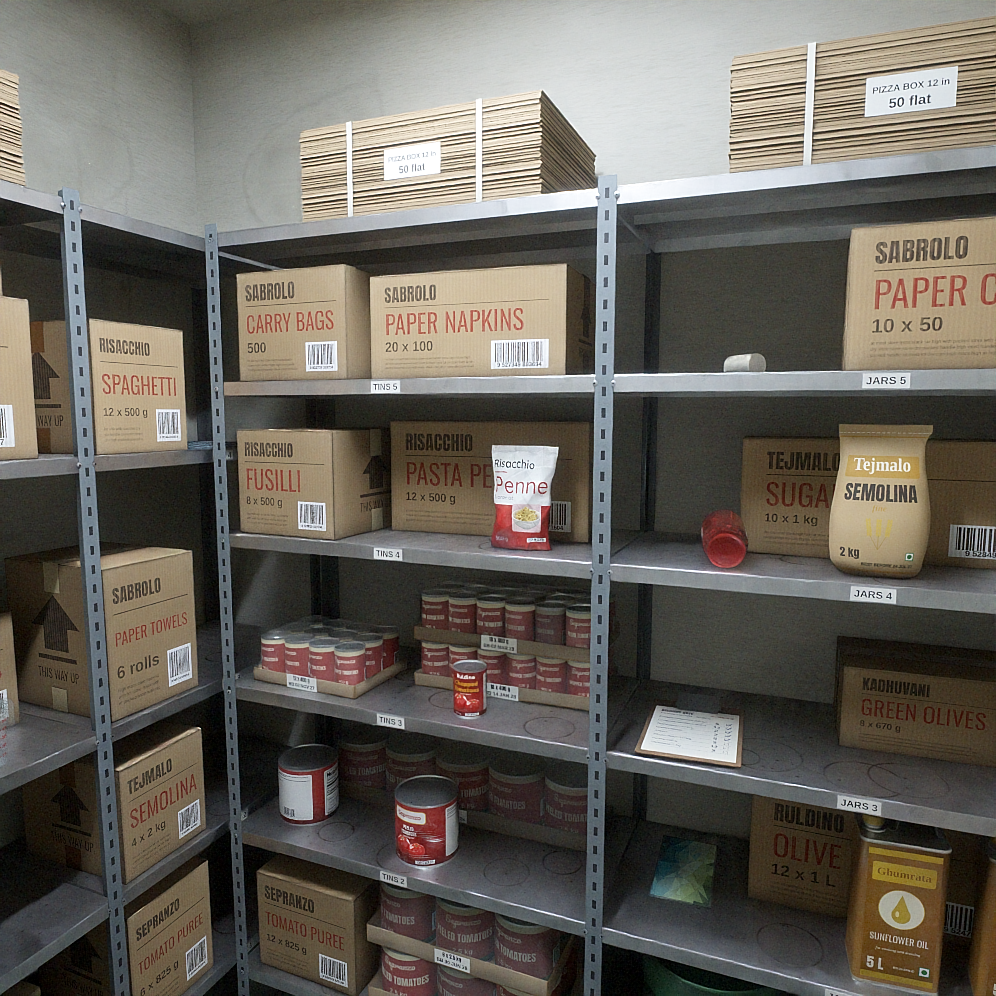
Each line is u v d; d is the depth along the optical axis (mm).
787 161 1256
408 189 1531
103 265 1980
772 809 1575
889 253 1226
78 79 1901
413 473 1803
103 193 1987
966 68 1151
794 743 1516
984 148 1136
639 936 1496
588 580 1936
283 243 1804
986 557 1385
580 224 1588
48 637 1656
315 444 1681
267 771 2187
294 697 1764
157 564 1697
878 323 1243
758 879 1602
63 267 1461
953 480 1393
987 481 1372
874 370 1254
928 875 1315
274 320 1698
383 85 2008
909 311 1223
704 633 1837
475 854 1777
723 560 1387
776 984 1397
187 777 1812
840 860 1534
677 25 1710
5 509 1782
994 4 1479
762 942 1478
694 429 1794
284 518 1740
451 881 1674
